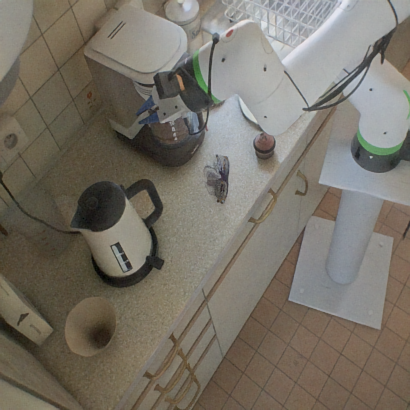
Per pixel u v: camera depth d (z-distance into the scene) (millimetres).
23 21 651
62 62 1253
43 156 1341
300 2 1587
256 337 1962
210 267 1156
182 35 1108
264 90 872
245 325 1993
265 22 1562
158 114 991
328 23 904
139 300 1137
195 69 879
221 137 1346
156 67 1060
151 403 1320
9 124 1145
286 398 1832
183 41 1098
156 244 1179
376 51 935
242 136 1338
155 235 1192
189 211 1240
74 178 1344
